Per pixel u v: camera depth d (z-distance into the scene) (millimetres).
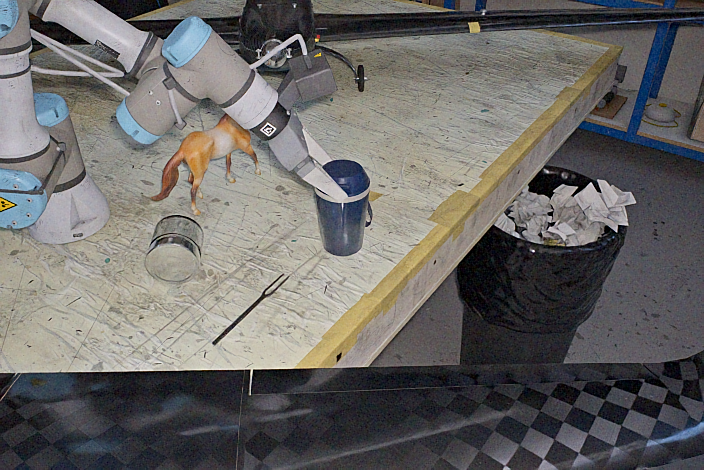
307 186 1096
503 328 1526
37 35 752
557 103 1364
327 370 634
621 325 1996
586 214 1373
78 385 610
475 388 598
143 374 630
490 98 1383
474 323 1609
